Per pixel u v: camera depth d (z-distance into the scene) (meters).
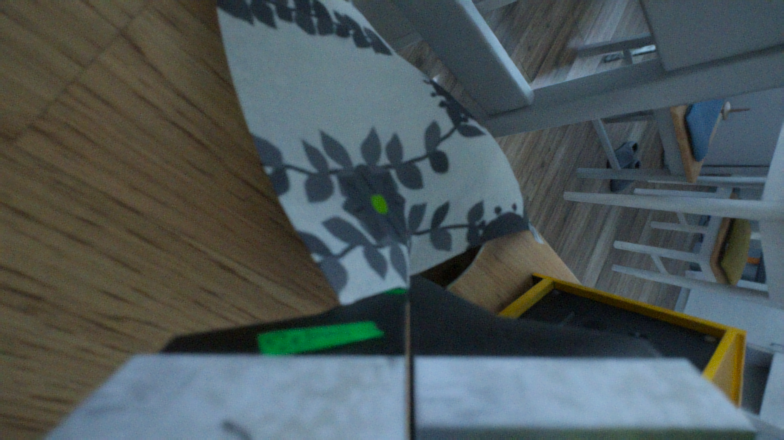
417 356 0.054
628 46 1.439
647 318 0.185
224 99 0.118
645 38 1.379
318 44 0.115
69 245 0.099
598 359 0.054
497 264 0.216
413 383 0.052
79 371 0.104
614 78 0.285
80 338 0.103
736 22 0.211
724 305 2.628
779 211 1.104
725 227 1.722
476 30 0.282
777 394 2.230
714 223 1.774
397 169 0.118
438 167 0.122
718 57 0.233
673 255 1.814
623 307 0.195
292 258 0.138
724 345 0.153
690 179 1.340
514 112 0.346
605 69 1.749
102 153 0.101
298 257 0.140
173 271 0.115
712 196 1.835
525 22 1.345
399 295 0.086
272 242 0.133
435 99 0.128
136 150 0.106
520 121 0.349
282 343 0.056
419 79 0.133
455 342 0.057
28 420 0.099
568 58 1.545
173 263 0.115
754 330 2.454
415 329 0.062
